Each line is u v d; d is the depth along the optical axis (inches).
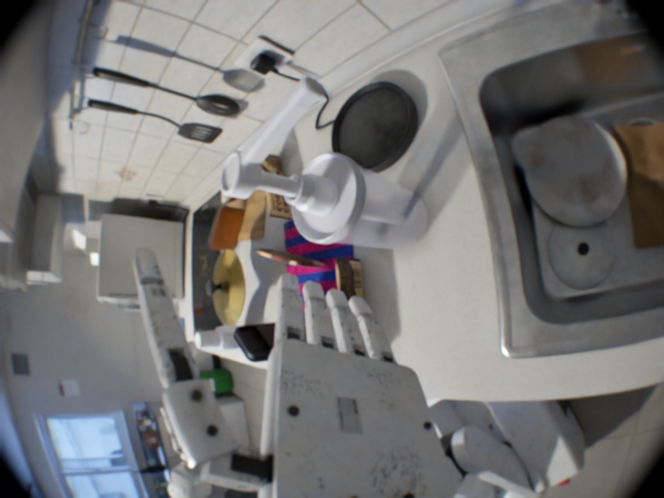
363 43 17.58
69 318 68.31
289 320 6.20
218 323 34.12
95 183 31.86
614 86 10.63
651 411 17.99
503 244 12.92
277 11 14.03
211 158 32.48
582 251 14.05
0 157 8.28
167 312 4.42
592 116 13.71
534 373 11.02
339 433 3.78
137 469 68.27
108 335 78.31
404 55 17.71
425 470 3.60
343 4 13.89
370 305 18.64
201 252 39.66
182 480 18.65
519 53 11.71
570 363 9.76
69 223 44.47
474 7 12.56
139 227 41.07
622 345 7.83
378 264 18.46
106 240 36.45
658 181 10.10
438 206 15.78
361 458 3.50
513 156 18.42
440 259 15.50
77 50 10.28
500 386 12.17
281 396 3.98
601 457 22.29
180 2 11.42
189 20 13.17
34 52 7.62
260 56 17.04
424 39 16.26
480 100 14.00
